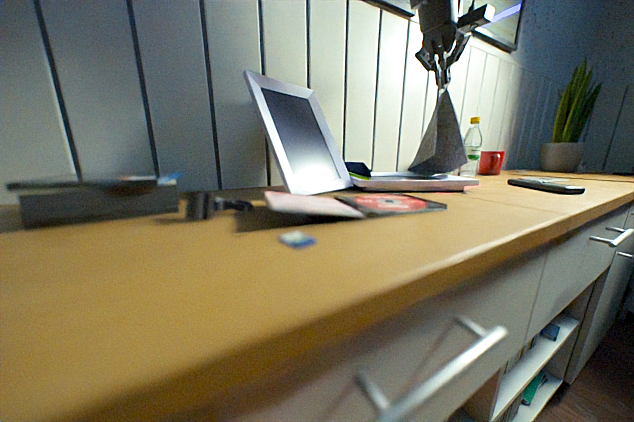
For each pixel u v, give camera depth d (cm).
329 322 12.7
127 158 42.3
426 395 15.2
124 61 39.4
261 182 55.7
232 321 11.4
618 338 106.6
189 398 9.5
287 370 13.3
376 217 29.2
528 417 66.2
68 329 10.8
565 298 45.5
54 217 24.4
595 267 54.5
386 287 14.6
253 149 53.1
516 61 101.1
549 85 122.2
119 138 41.2
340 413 16.7
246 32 47.6
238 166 52.3
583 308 70.8
